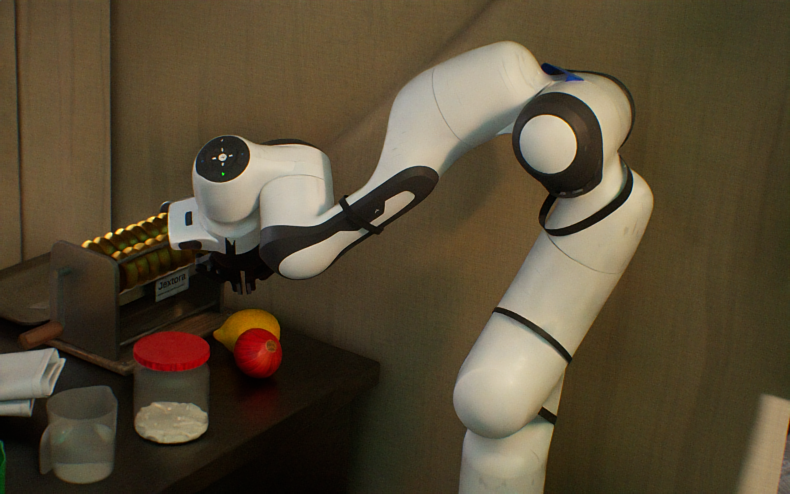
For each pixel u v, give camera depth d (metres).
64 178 2.721
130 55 2.565
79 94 2.635
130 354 2.275
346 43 2.330
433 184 1.821
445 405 2.387
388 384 2.427
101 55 2.588
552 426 1.927
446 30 2.232
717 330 2.081
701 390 2.123
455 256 2.275
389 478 2.498
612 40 2.023
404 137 1.799
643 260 2.123
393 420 2.450
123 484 1.948
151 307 2.438
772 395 2.056
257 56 2.422
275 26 2.380
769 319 2.024
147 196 2.650
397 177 1.802
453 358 2.348
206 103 2.519
